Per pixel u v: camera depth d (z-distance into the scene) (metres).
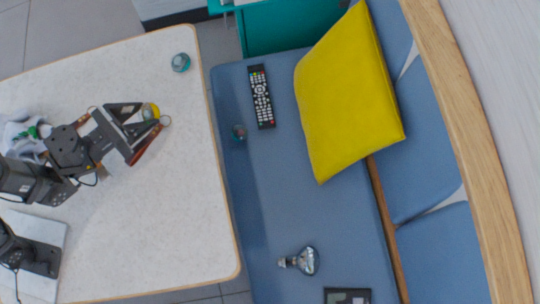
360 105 0.951
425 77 0.810
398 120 0.909
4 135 0.902
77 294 0.842
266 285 1.123
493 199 0.660
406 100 0.917
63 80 0.986
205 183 0.914
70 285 0.847
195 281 0.856
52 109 0.964
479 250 0.709
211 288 1.564
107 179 0.843
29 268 0.827
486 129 0.694
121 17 1.897
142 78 0.983
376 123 0.925
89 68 0.993
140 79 0.983
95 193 0.906
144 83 0.980
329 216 1.175
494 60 0.651
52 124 0.953
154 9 1.717
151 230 0.885
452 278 0.826
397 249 1.219
